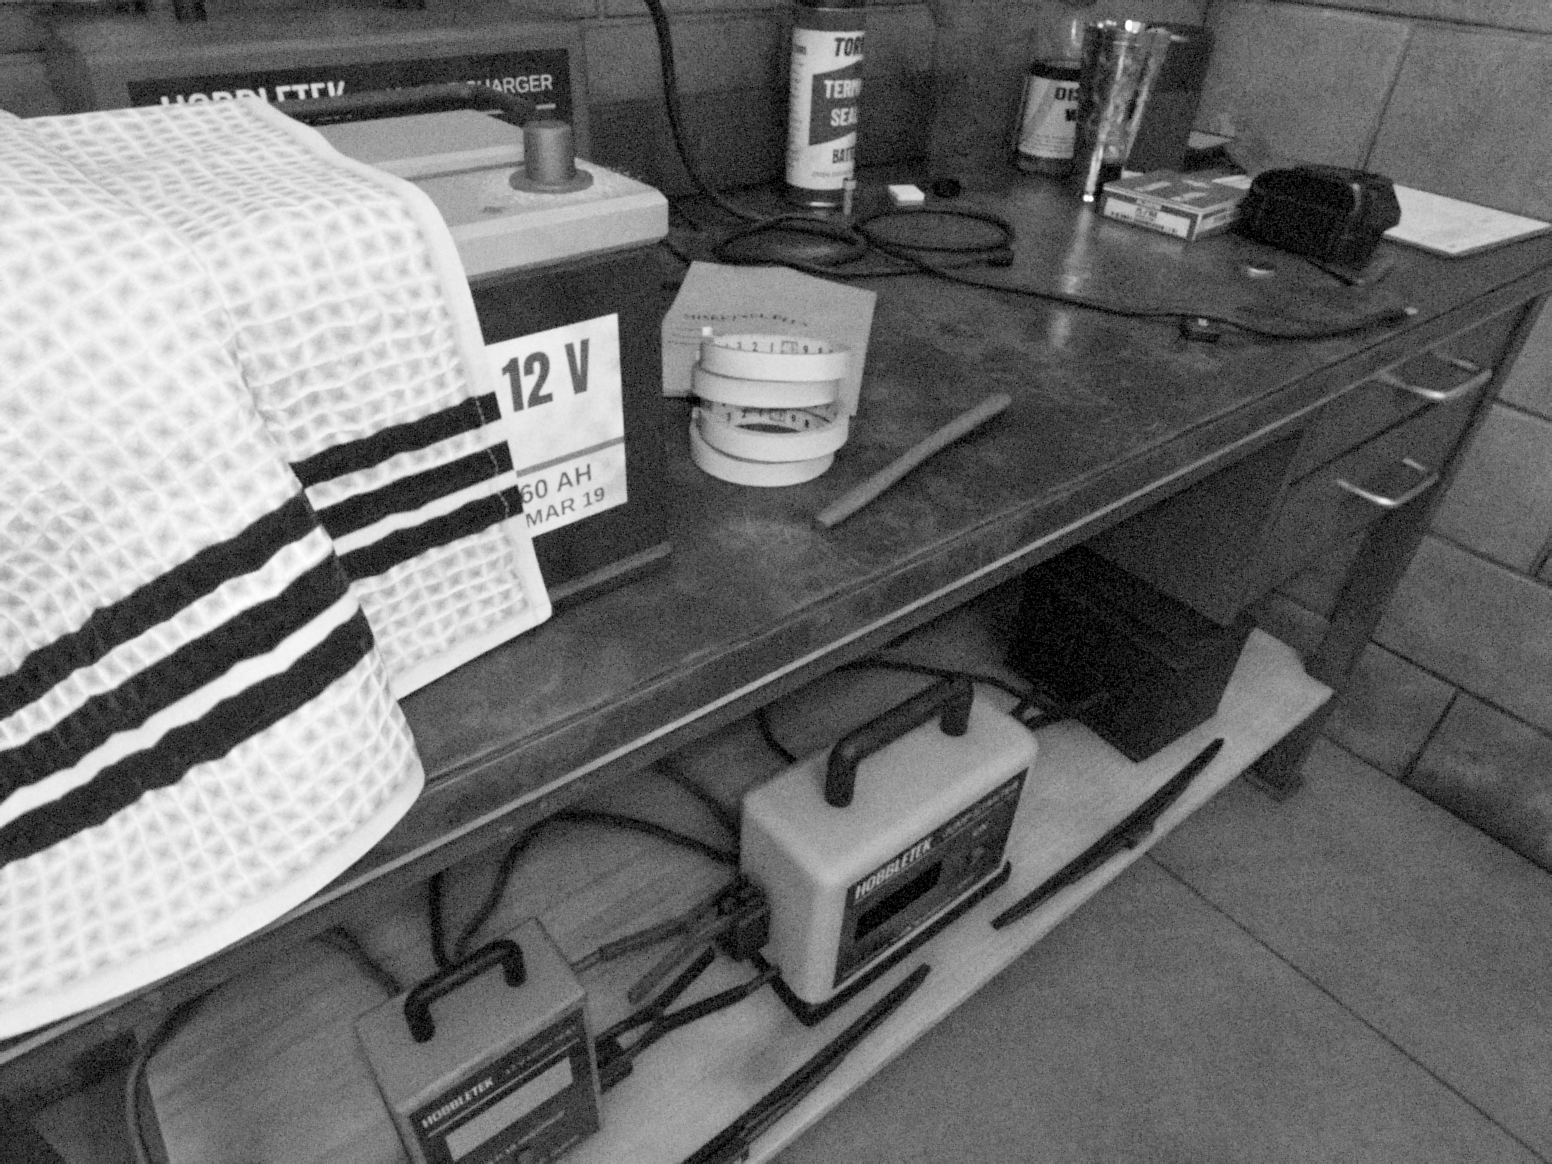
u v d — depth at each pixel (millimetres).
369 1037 678
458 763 351
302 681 298
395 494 344
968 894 1022
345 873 340
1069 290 782
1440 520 1342
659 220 362
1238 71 1350
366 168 331
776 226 880
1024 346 684
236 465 278
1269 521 849
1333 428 831
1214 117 1397
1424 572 1382
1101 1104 1102
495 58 557
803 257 824
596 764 402
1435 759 1461
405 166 354
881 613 473
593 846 1099
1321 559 1498
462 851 415
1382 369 763
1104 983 1226
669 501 500
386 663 373
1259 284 812
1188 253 874
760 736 1247
